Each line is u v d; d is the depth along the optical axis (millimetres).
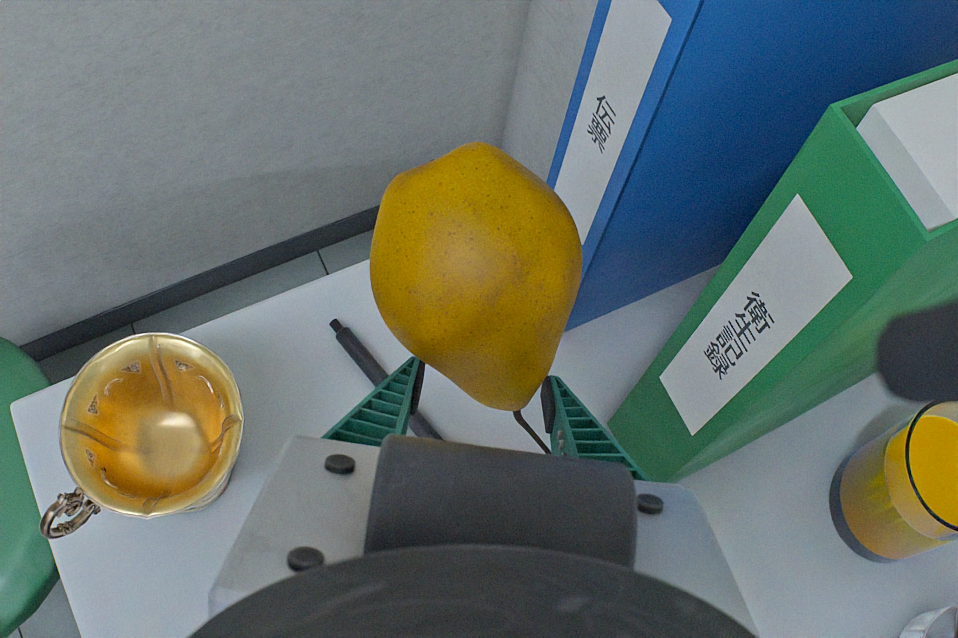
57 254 1037
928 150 252
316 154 1126
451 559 96
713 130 386
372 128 1134
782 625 482
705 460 478
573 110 410
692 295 567
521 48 1124
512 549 98
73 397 416
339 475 170
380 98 1085
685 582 148
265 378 518
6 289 1042
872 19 357
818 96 406
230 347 524
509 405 282
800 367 327
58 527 400
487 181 249
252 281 1309
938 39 410
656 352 548
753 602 487
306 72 977
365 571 96
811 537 506
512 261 246
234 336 527
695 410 409
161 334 432
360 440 216
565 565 97
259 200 1156
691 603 98
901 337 53
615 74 360
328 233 1310
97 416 429
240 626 94
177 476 453
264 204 1169
